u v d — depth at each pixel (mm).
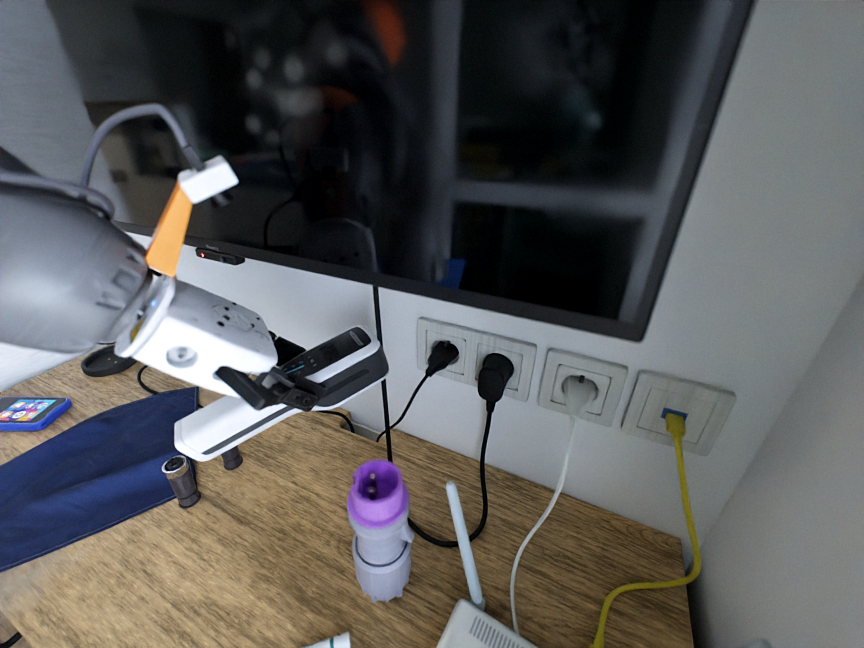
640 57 199
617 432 431
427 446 575
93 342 259
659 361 376
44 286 224
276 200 359
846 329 286
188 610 385
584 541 447
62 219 235
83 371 725
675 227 224
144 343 276
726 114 278
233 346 304
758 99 268
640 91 205
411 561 427
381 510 320
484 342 450
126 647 358
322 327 586
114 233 263
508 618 379
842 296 292
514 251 275
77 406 652
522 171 249
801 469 300
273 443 579
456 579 411
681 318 350
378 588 365
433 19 235
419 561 427
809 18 242
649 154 215
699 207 309
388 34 251
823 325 305
